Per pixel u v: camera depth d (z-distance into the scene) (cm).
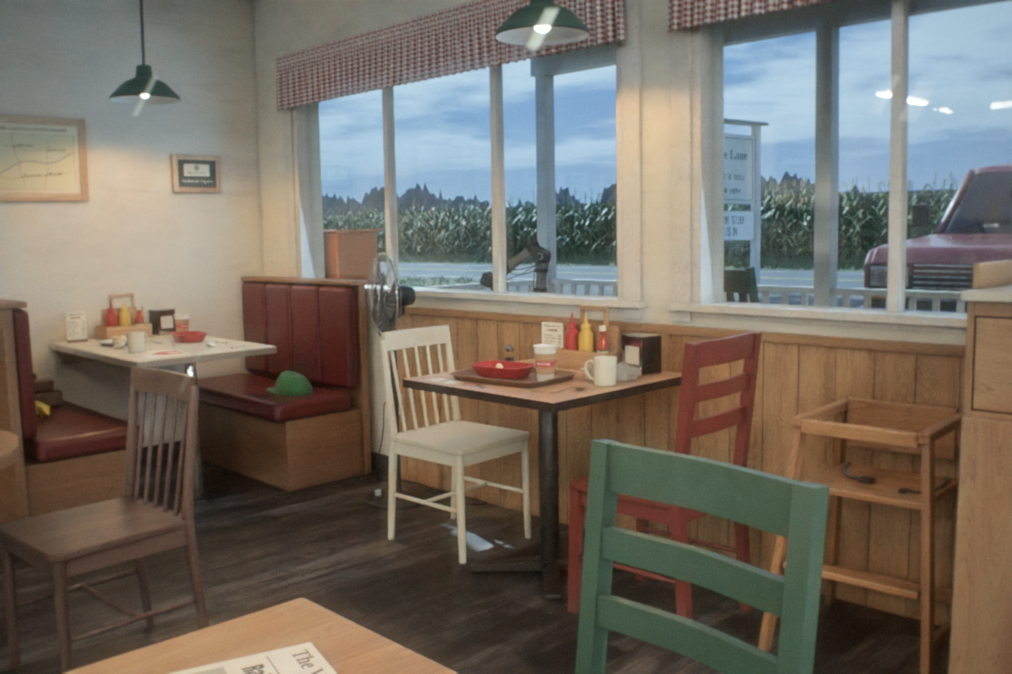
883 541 307.2
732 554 350.5
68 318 487.9
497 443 373.3
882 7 541.2
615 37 360.5
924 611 247.9
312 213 548.6
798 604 121.0
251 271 572.8
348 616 314.9
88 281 503.4
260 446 488.2
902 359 297.5
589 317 392.2
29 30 472.3
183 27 531.0
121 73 507.9
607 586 150.2
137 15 511.6
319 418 481.0
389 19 468.9
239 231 565.3
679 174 351.7
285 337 533.5
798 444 274.3
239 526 415.0
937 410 277.7
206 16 540.3
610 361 320.3
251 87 564.1
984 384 223.8
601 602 148.2
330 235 557.8
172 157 530.1
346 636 124.5
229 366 566.5
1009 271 244.2
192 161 539.5
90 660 282.0
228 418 510.9
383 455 504.8
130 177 515.8
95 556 254.1
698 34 341.4
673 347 361.6
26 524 271.2
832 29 566.1
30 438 381.3
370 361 506.2
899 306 303.4
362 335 494.2
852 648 281.8
